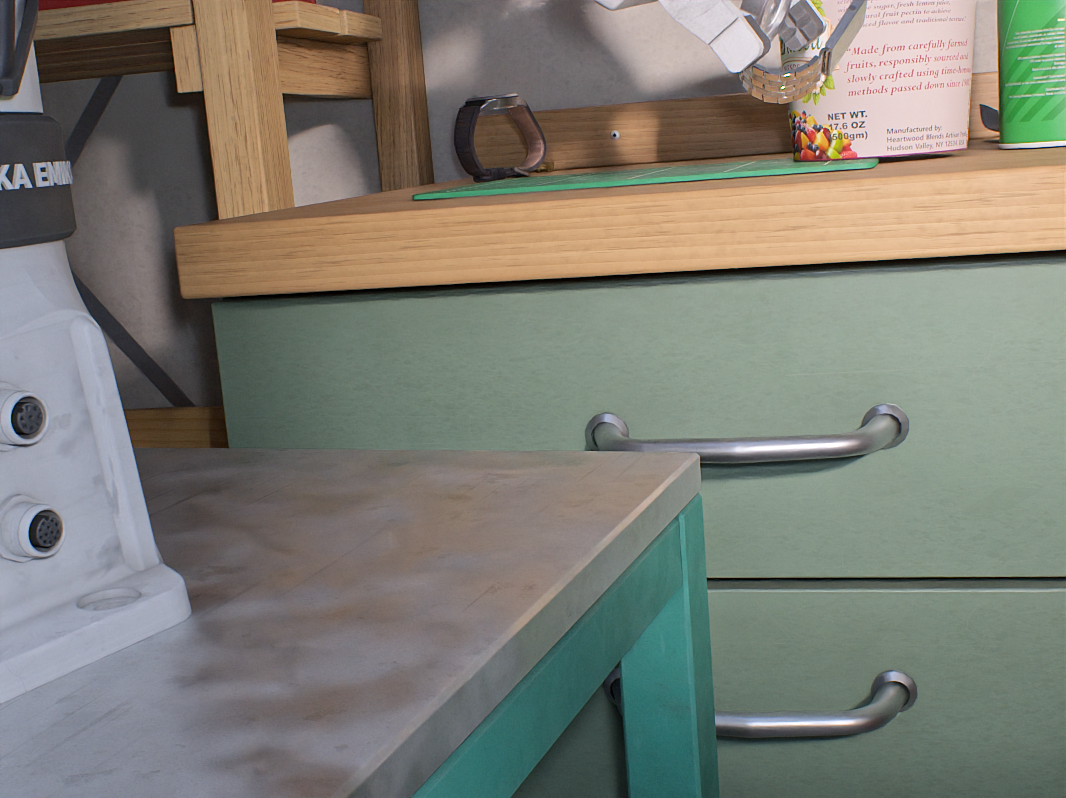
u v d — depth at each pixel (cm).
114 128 124.7
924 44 70.2
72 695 33.1
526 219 61.4
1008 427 61.1
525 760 36.2
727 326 63.0
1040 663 62.8
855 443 58.8
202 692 32.6
